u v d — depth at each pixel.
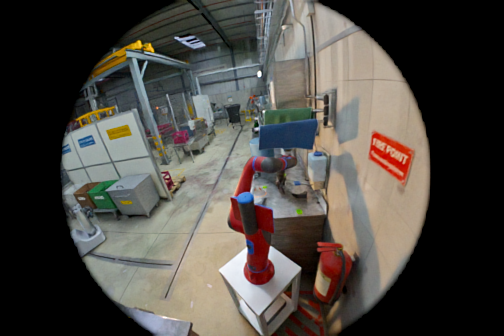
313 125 0.910
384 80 0.447
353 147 0.730
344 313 0.849
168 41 8.521
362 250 0.696
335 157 0.956
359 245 0.725
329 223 1.154
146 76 12.736
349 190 0.811
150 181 2.970
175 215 2.891
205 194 3.378
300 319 1.261
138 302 1.531
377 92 0.499
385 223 0.528
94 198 2.805
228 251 2.060
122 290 1.658
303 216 1.209
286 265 1.036
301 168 1.877
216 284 1.684
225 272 1.056
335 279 0.722
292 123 0.926
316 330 1.142
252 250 0.872
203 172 4.395
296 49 1.495
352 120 0.707
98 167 3.111
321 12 0.750
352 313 0.736
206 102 8.408
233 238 2.241
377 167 0.562
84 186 3.178
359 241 0.725
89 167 3.137
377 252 0.574
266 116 1.110
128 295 1.603
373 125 0.557
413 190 0.388
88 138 2.795
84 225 2.202
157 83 12.446
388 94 0.445
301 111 0.962
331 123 0.938
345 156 0.823
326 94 0.847
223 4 5.603
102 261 2.070
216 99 13.331
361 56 0.538
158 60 5.423
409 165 0.396
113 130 2.681
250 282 0.962
